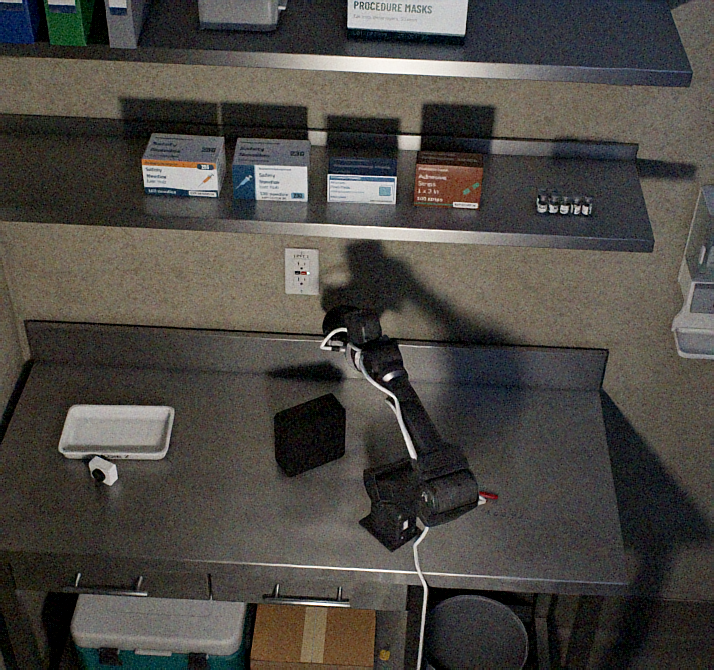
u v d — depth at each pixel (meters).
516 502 2.236
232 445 2.335
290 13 1.871
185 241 2.328
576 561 2.128
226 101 2.122
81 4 1.728
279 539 2.150
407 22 1.782
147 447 2.319
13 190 2.014
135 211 1.974
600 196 2.048
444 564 2.115
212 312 2.442
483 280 2.354
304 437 2.222
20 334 2.505
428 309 2.408
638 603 2.987
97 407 2.371
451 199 1.995
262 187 1.995
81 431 2.349
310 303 2.413
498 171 2.104
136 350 2.480
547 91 2.078
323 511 2.206
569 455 2.338
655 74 1.755
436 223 1.970
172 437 2.348
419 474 1.817
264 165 1.967
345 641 2.502
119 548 2.124
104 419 2.377
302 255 2.327
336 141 2.150
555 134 2.132
